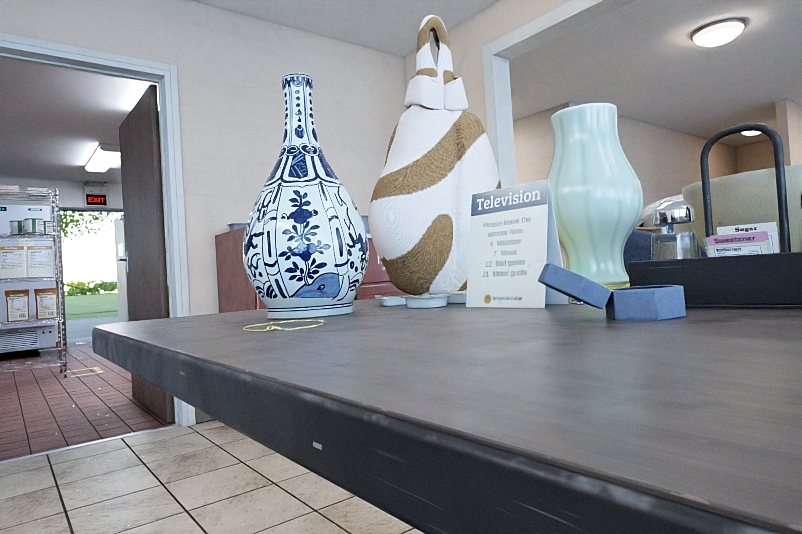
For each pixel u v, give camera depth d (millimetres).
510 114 3454
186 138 3045
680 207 434
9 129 5264
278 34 3447
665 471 100
